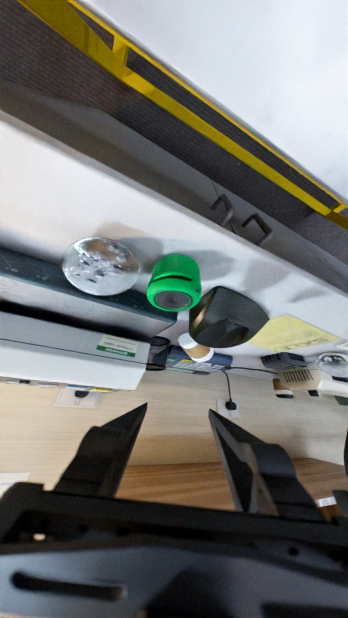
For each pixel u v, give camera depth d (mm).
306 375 532
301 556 61
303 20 84
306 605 59
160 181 303
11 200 162
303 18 83
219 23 86
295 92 102
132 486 345
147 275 242
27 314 269
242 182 783
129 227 179
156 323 267
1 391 446
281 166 724
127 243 197
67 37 281
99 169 140
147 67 534
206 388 717
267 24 85
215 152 699
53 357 228
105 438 93
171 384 661
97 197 155
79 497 69
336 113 108
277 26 85
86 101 603
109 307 233
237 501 98
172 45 92
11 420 422
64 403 480
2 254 196
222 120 621
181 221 170
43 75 560
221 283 247
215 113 608
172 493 328
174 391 648
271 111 109
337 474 522
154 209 161
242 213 491
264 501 78
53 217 175
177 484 369
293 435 760
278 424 762
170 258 191
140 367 274
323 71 95
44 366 225
